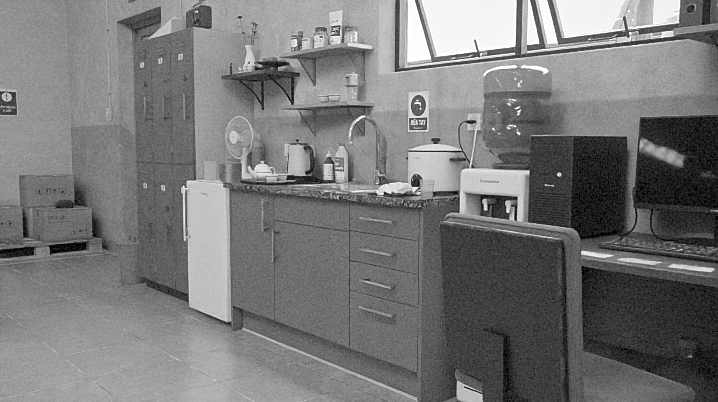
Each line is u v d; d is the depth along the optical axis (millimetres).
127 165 6285
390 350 2778
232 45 4284
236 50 4306
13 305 4350
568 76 2657
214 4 4746
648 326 2300
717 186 2096
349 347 3086
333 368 3158
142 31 6114
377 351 2841
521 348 1534
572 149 2190
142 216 4811
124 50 6186
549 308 1446
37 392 2837
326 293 3089
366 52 3556
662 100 2380
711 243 2119
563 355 1436
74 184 7270
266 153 4348
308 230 3167
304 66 3980
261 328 3660
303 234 3200
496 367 1590
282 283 3362
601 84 2552
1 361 3237
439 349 2716
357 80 3497
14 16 6805
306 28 3944
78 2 6843
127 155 6278
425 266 2622
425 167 2851
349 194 2859
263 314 3515
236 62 4312
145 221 4776
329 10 3771
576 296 1421
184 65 4179
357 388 2901
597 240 2257
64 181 6694
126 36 6189
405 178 3388
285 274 3337
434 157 2834
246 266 3618
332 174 3680
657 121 2231
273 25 4202
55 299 4523
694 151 2146
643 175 2264
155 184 4610
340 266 2998
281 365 3197
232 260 3729
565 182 2215
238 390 2871
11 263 5852
